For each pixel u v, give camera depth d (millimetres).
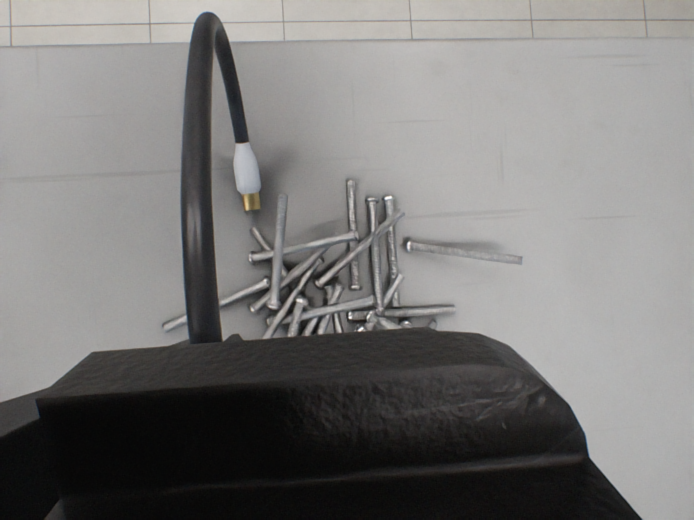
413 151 244
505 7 1261
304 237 237
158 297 230
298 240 237
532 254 248
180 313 230
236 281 233
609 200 253
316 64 241
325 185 239
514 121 250
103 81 231
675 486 250
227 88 200
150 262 230
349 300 215
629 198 254
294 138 239
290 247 223
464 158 246
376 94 244
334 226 239
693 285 255
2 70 227
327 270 238
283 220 206
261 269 235
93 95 231
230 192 235
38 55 229
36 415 56
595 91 255
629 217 253
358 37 1220
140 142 232
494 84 250
